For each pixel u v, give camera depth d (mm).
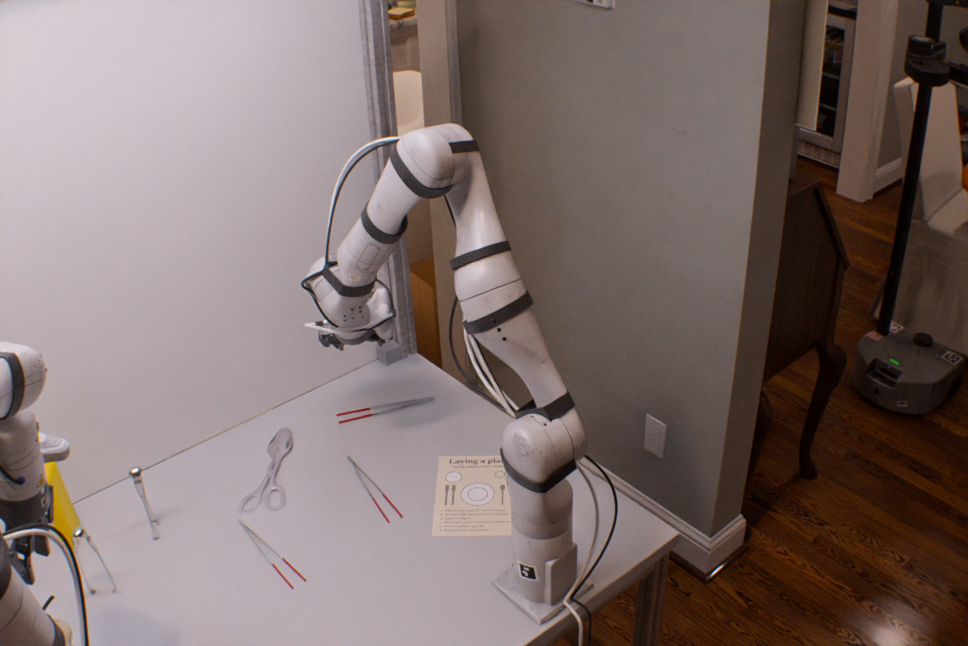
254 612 1443
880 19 4005
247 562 1537
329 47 1652
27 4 1259
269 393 1880
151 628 1409
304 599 1468
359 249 1389
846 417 3085
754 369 2237
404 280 1950
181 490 1692
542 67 2285
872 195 4525
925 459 2878
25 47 1285
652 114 2065
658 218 2178
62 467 1615
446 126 1286
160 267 1604
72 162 1416
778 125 1889
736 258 2035
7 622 766
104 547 1562
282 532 1598
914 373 3009
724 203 2002
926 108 2749
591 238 2391
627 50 2046
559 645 2348
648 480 2584
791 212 2160
